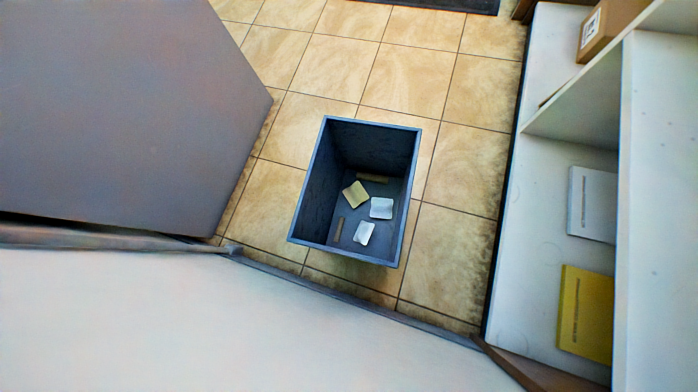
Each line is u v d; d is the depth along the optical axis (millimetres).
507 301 578
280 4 1100
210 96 658
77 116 412
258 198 834
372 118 871
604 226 588
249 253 781
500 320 569
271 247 778
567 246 597
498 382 389
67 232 443
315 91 936
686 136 327
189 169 654
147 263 414
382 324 515
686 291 278
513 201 643
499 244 633
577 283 561
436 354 430
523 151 679
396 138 545
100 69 424
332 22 1029
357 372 272
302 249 764
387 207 726
